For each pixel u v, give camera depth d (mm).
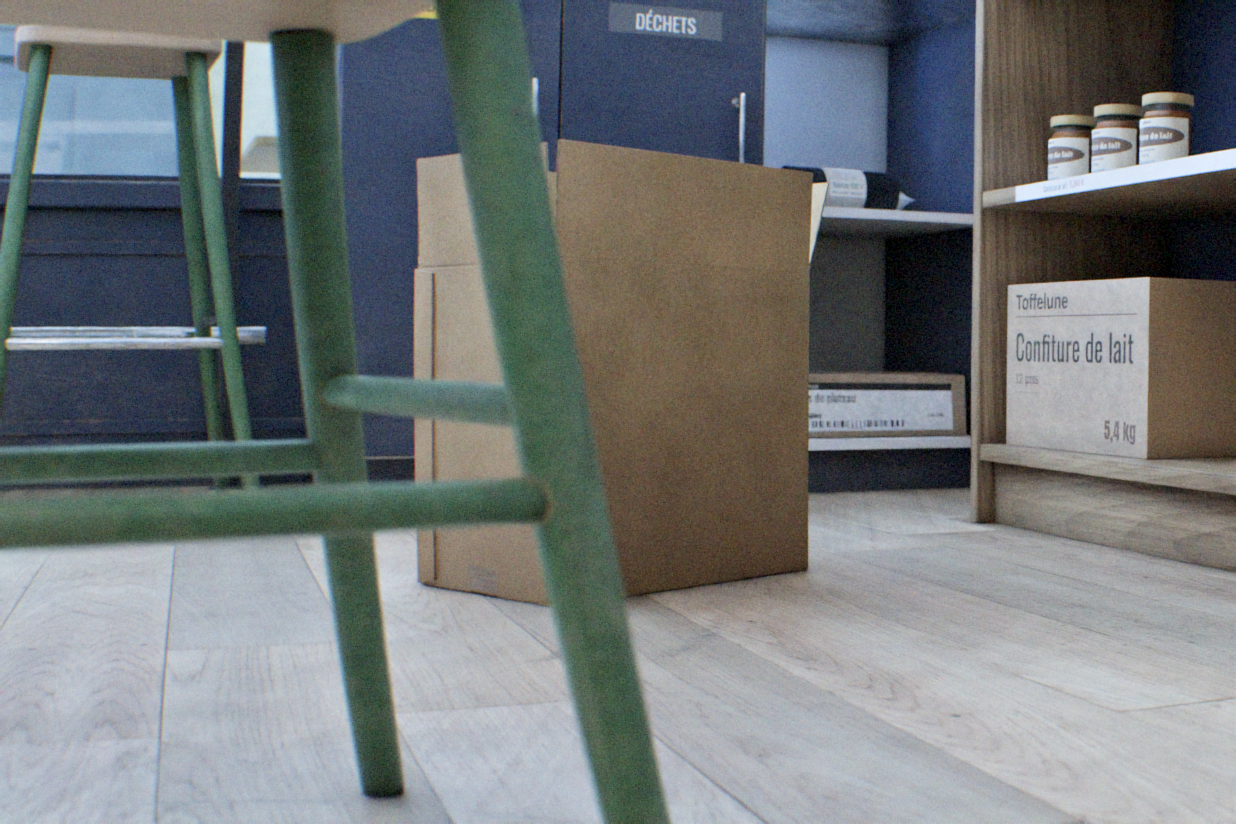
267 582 1680
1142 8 2529
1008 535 2278
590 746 607
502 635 1412
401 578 1744
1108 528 2161
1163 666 1330
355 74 2425
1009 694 1214
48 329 2457
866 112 3415
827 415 2934
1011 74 2422
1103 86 2502
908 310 3355
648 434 1665
